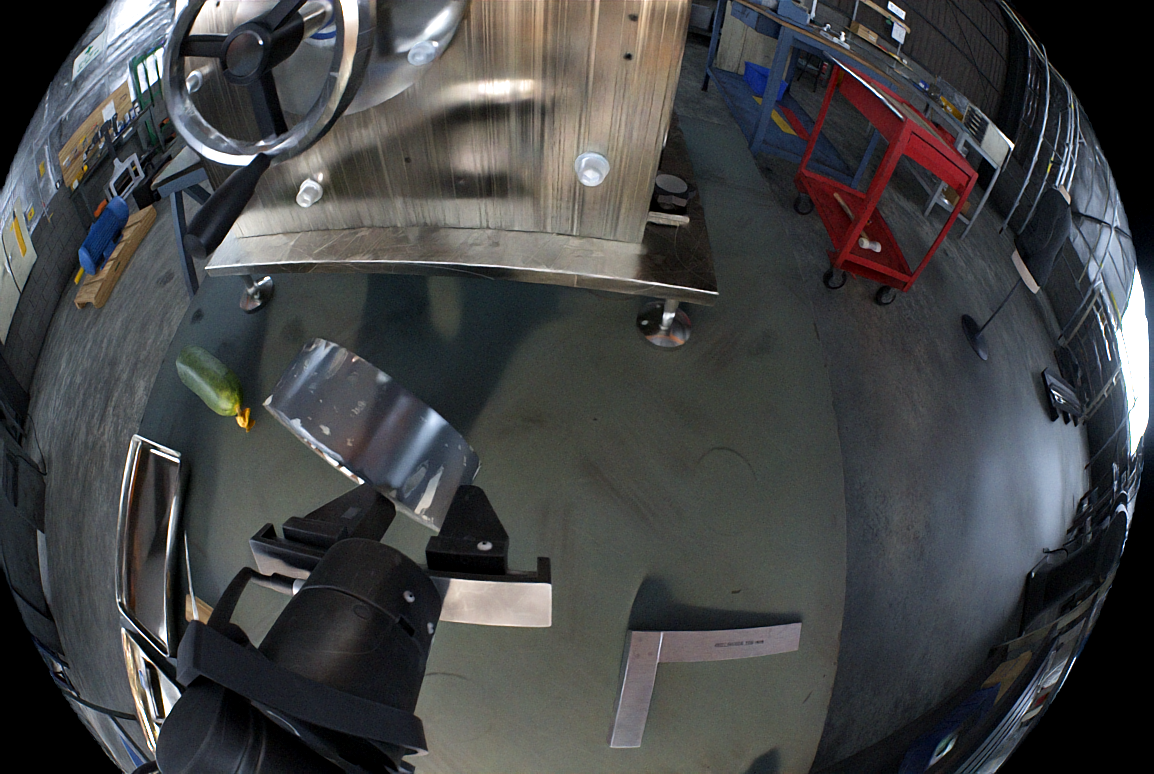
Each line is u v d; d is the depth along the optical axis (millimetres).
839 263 1166
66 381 953
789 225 1484
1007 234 2435
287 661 77
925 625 700
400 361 384
